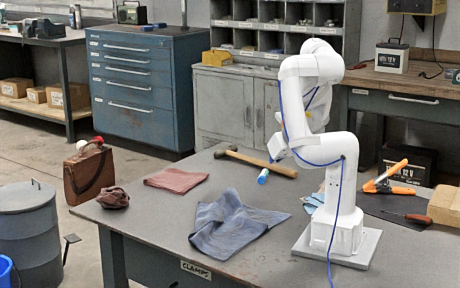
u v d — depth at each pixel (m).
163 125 4.595
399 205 1.733
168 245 1.533
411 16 3.718
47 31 5.026
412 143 3.928
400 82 3.122
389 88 3.158
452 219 1.587
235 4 4.227
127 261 1.719
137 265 1.693
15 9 6.426
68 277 3.067
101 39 4.812
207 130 4.377
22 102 5.794
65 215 3.797
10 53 6.290
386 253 1.467
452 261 1.422
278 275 1.379
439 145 3.813
